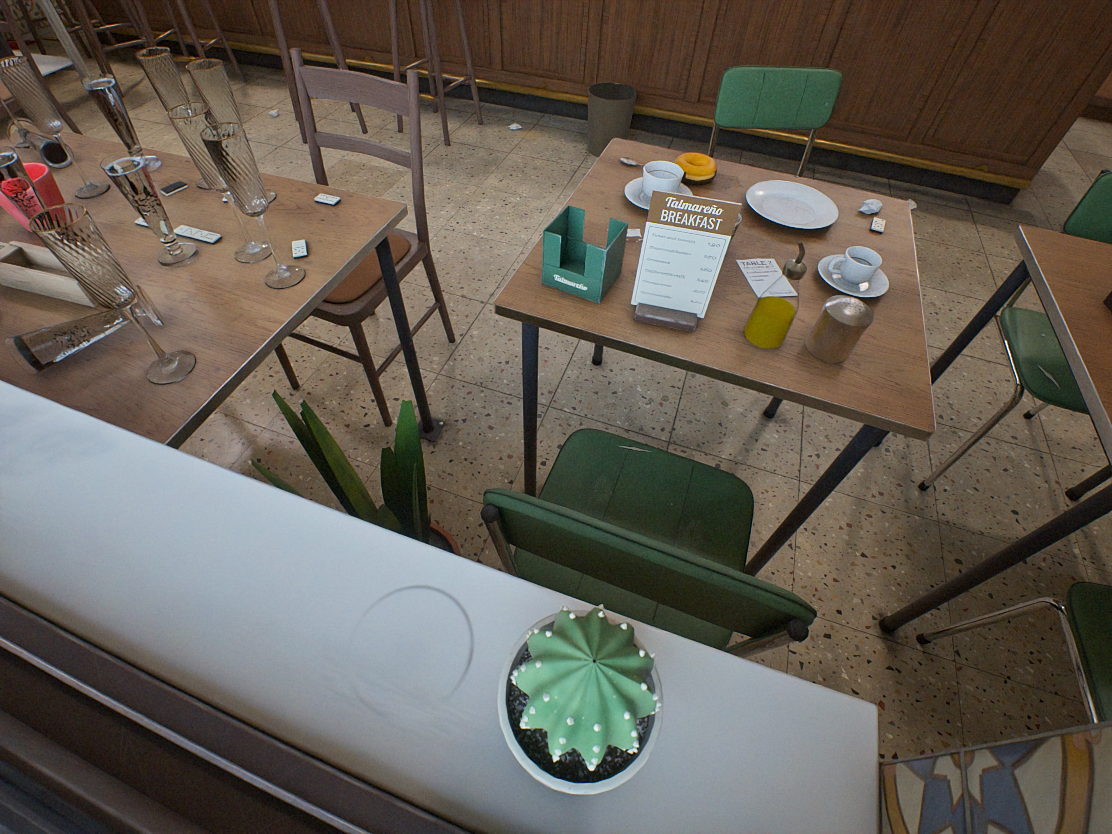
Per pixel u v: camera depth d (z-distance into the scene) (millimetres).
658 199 708
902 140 2594
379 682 345
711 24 2507
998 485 1544
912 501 1501
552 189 2560
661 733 332
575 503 961
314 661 352
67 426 468
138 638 356
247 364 769
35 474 435
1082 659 827
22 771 236
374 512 967
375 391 1490
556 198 2507
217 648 355
